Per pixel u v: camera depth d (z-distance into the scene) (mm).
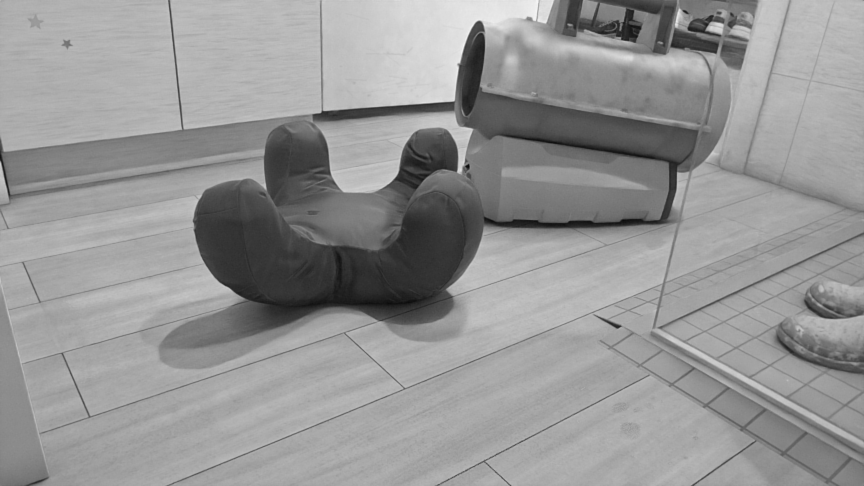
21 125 1254
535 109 1198
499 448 757
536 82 1178
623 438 782
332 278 981
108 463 707
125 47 1309
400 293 984
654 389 870
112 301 996
